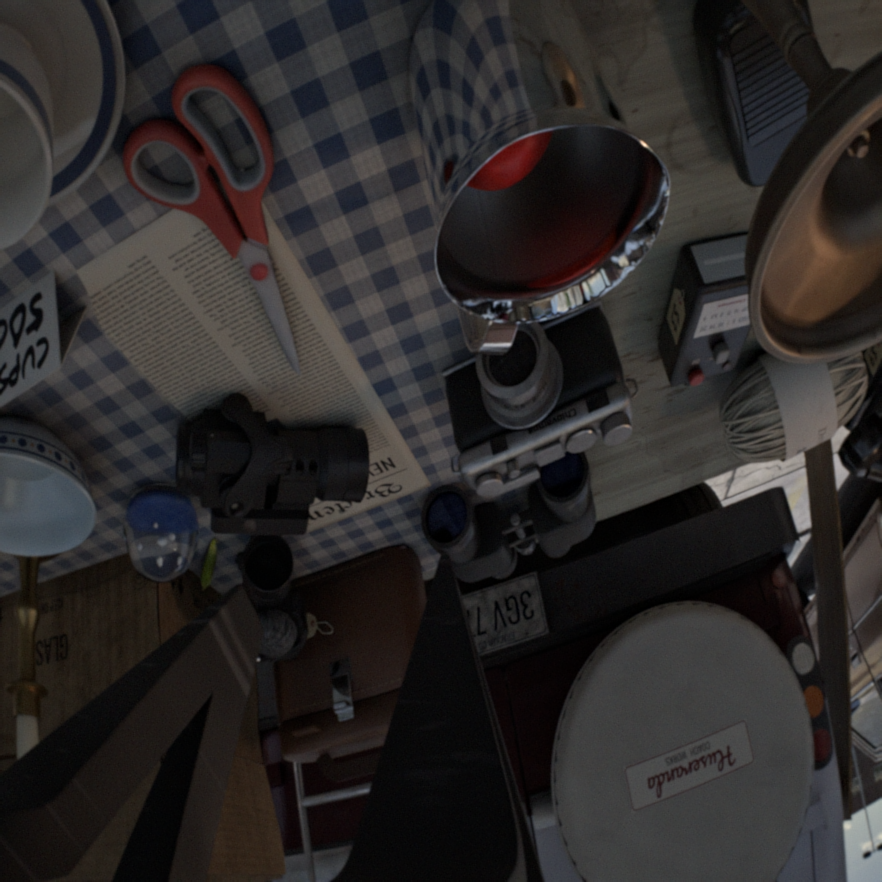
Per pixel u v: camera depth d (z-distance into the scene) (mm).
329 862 1920
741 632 1656
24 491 503
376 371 510
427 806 70
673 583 1921
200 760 116
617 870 1514
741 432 583
